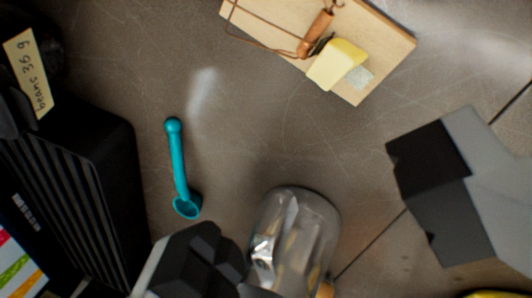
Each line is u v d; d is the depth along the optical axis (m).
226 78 0.234
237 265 0.079
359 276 0.352
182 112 0.275
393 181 0.243
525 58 0.159
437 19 0.161
